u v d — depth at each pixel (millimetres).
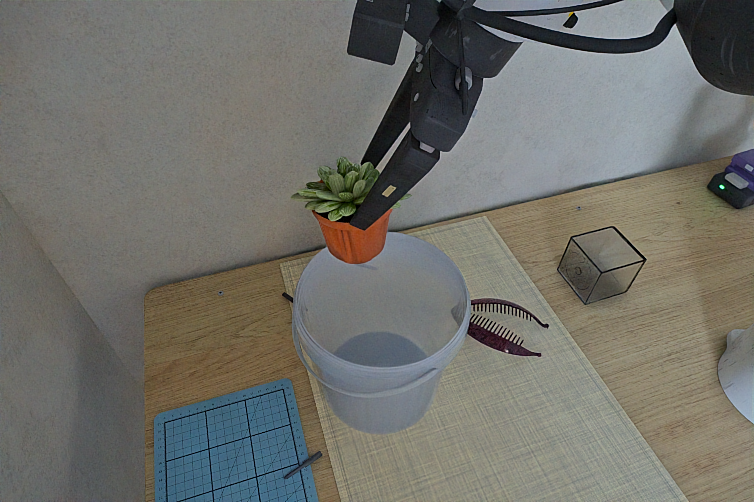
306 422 618
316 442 601
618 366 675
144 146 621
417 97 339
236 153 670
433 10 324
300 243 830
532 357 683
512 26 271
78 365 708
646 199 919
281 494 557
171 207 698
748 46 220
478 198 893
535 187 922
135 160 631
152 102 586
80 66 534
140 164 637
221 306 742
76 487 618
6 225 597
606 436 606
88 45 522
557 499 556
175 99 592
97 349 794
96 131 589
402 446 597
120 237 706
